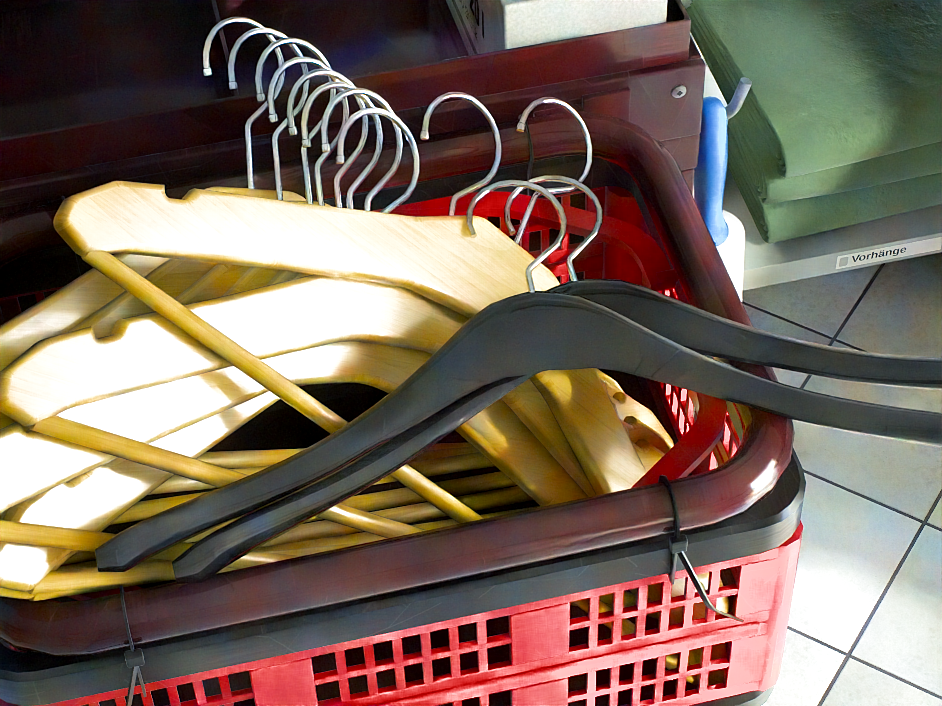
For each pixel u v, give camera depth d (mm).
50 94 1205
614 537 928
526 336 971
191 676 938
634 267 1188
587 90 1125
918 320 2429
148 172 1092
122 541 868
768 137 2226
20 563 869
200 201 912
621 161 1104
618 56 1122
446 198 1123
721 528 951
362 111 1011
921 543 2202
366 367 988
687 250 1042
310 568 908
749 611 1010
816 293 2463
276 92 1076
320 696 1085
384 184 1029
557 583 946
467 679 995
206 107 1079
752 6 2346
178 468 898
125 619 891
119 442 881
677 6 1128
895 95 2226
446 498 976
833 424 953
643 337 974
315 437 1210
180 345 907
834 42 2295
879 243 2307
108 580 898
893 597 2154
